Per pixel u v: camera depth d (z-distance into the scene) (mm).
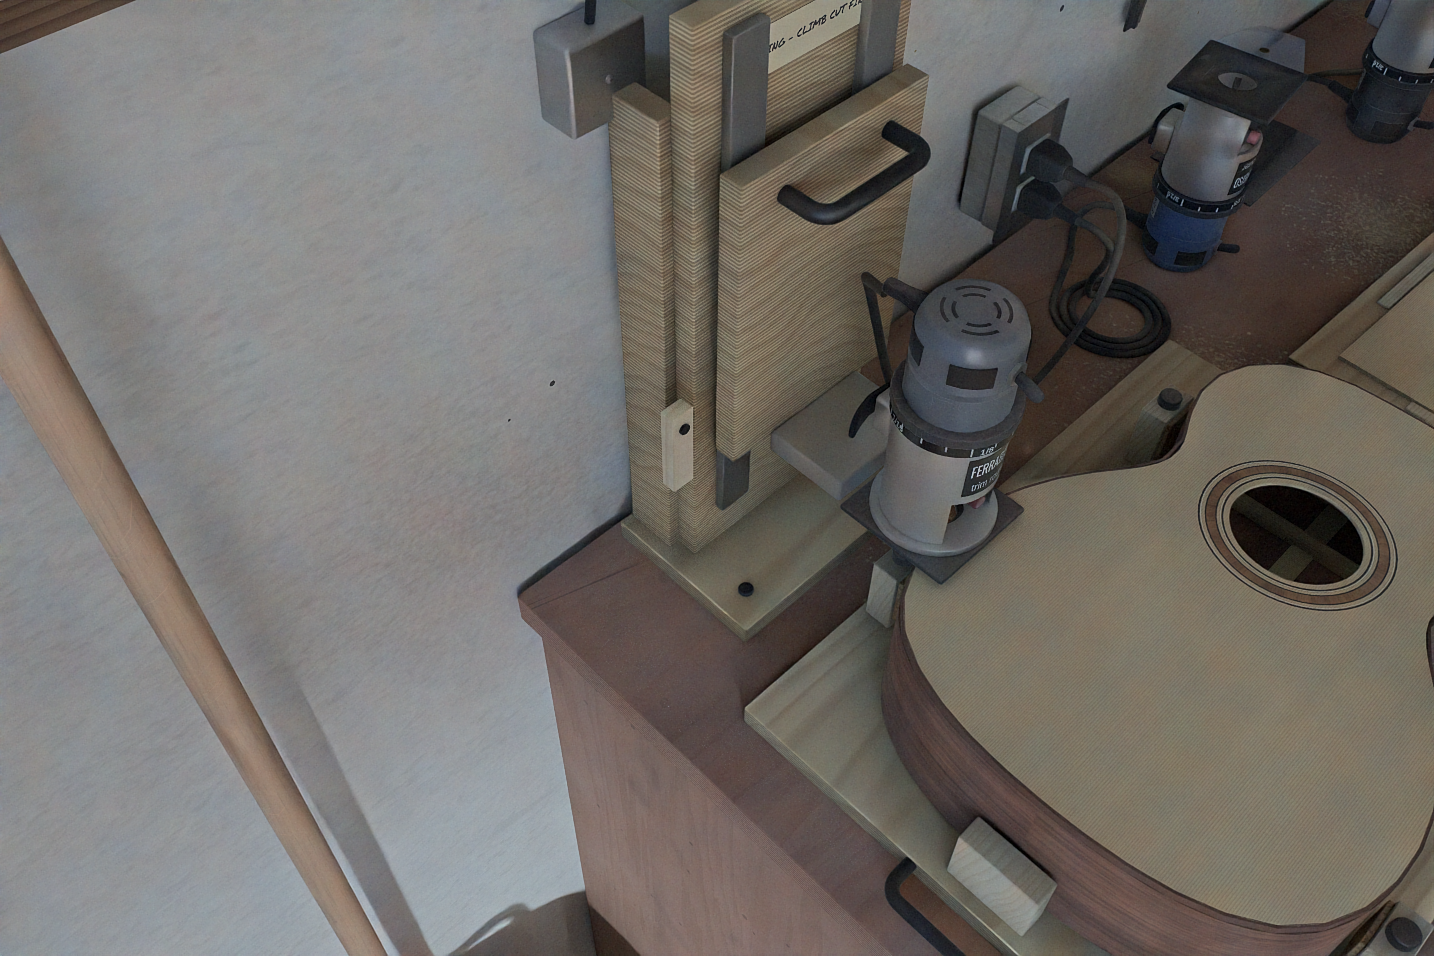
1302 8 1507
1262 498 1013
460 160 697
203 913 934
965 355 721
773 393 861
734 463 923
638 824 1128
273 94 591
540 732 1158
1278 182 1312
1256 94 1077
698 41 649
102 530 562
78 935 843
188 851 878
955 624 821
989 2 997
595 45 678
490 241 749
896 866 827
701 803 968
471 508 887
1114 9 1158
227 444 693
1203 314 1184
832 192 769
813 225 775
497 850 1235
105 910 849
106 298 589
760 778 881
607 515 1024
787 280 790
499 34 666
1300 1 1489
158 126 560
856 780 861
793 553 981
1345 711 787
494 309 786
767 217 734
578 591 978
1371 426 951
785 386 868
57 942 832
